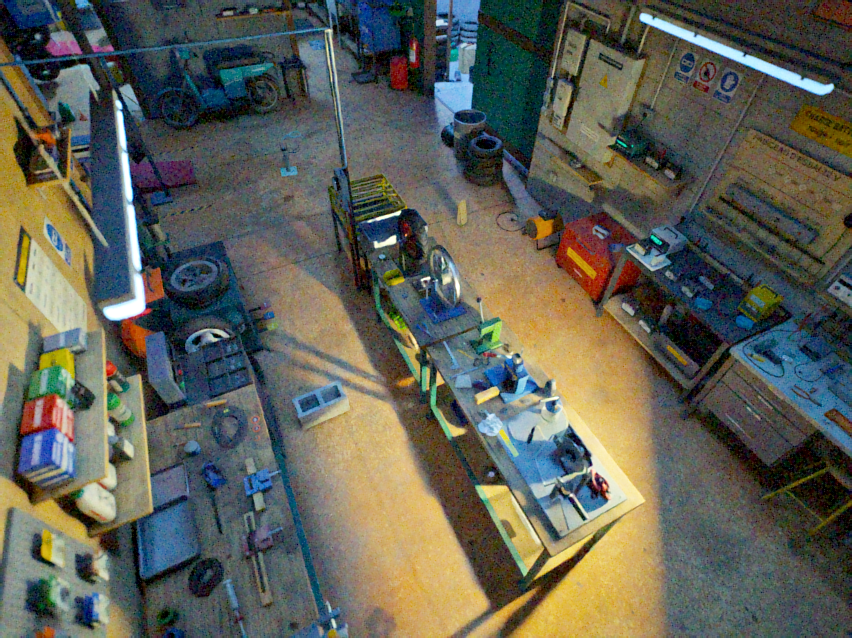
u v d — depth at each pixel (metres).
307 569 2.757
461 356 2.993
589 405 3.783
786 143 3.051
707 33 2.608
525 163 6.090
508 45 5.676
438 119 7.101
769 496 3.242
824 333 3.180
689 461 3.483
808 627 2.808
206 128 6.712
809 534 3.105
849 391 2.869
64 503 1.747
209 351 3.001
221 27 6.471
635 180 4.249
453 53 8.549
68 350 1.905
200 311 3.540
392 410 3.705
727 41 2.528
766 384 2.932
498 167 5.777
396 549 3.023
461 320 3.307
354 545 3.033
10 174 2.264
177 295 3.388
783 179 3.115
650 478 3.387
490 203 5.654
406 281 3.561
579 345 4.200
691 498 3.298
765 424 3.064
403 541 3.056
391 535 3.079
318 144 6.499
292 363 3.987
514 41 5.524
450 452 3.479
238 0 6.353
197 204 5.482
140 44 6.208
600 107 4.188
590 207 4.897
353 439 3.529
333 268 4.803
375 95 7.610
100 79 4.467
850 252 2.926
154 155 6.179
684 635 2.759
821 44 2.733
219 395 2.775
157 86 6.605
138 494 1.932
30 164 2.394
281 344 4.122
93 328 2.583
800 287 3.256
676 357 3.807
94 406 1.800
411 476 3.348
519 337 4.245
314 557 2.980
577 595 2.877
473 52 8.050
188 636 1.959
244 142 6.478
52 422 1.591
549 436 2.620
